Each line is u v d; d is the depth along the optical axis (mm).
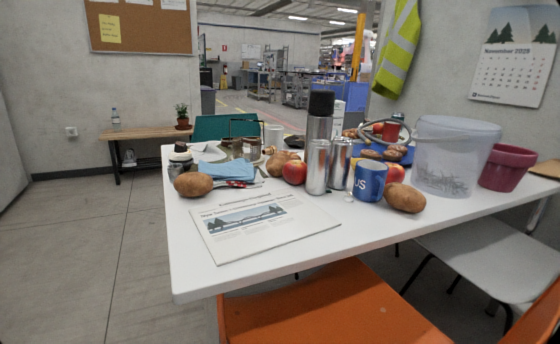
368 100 1989
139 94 2406
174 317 1129
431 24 1465
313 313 674
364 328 638
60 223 1735
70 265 1383
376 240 526
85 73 2190
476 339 1074
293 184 745
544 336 255
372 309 682
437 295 1293
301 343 597
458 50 1348
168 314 1141
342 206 649
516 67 1118
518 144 1155
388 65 1609
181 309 1169
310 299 713
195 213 580
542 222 1100
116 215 1859
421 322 635
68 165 2378
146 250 1528
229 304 669
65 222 1749
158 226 1758
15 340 970
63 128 2264
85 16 2043
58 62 2092
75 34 2072
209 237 502
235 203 629
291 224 555
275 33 11542
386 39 1630
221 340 528
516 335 418
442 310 1210
